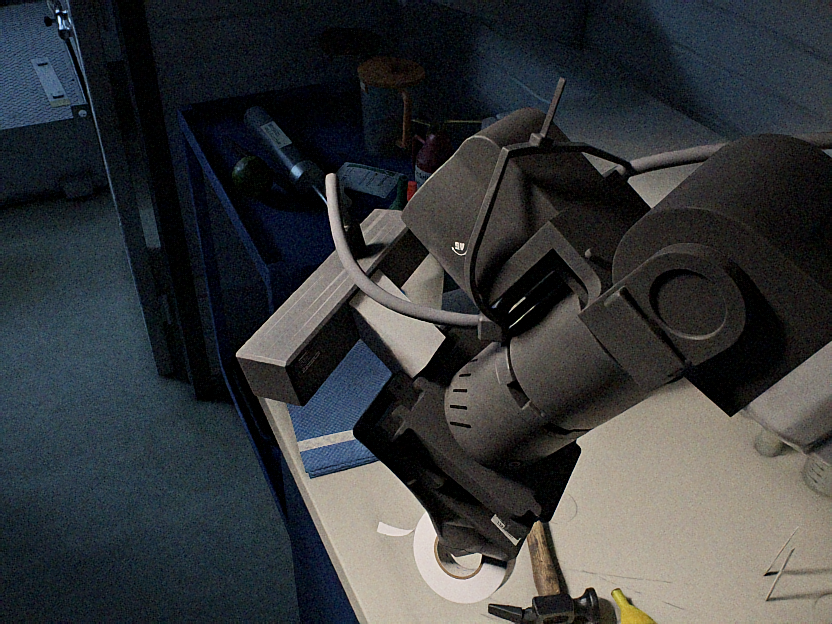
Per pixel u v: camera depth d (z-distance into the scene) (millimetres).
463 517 367
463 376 354
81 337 2344
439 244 305
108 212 2893
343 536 785
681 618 726
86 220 2846
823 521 817
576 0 1126
